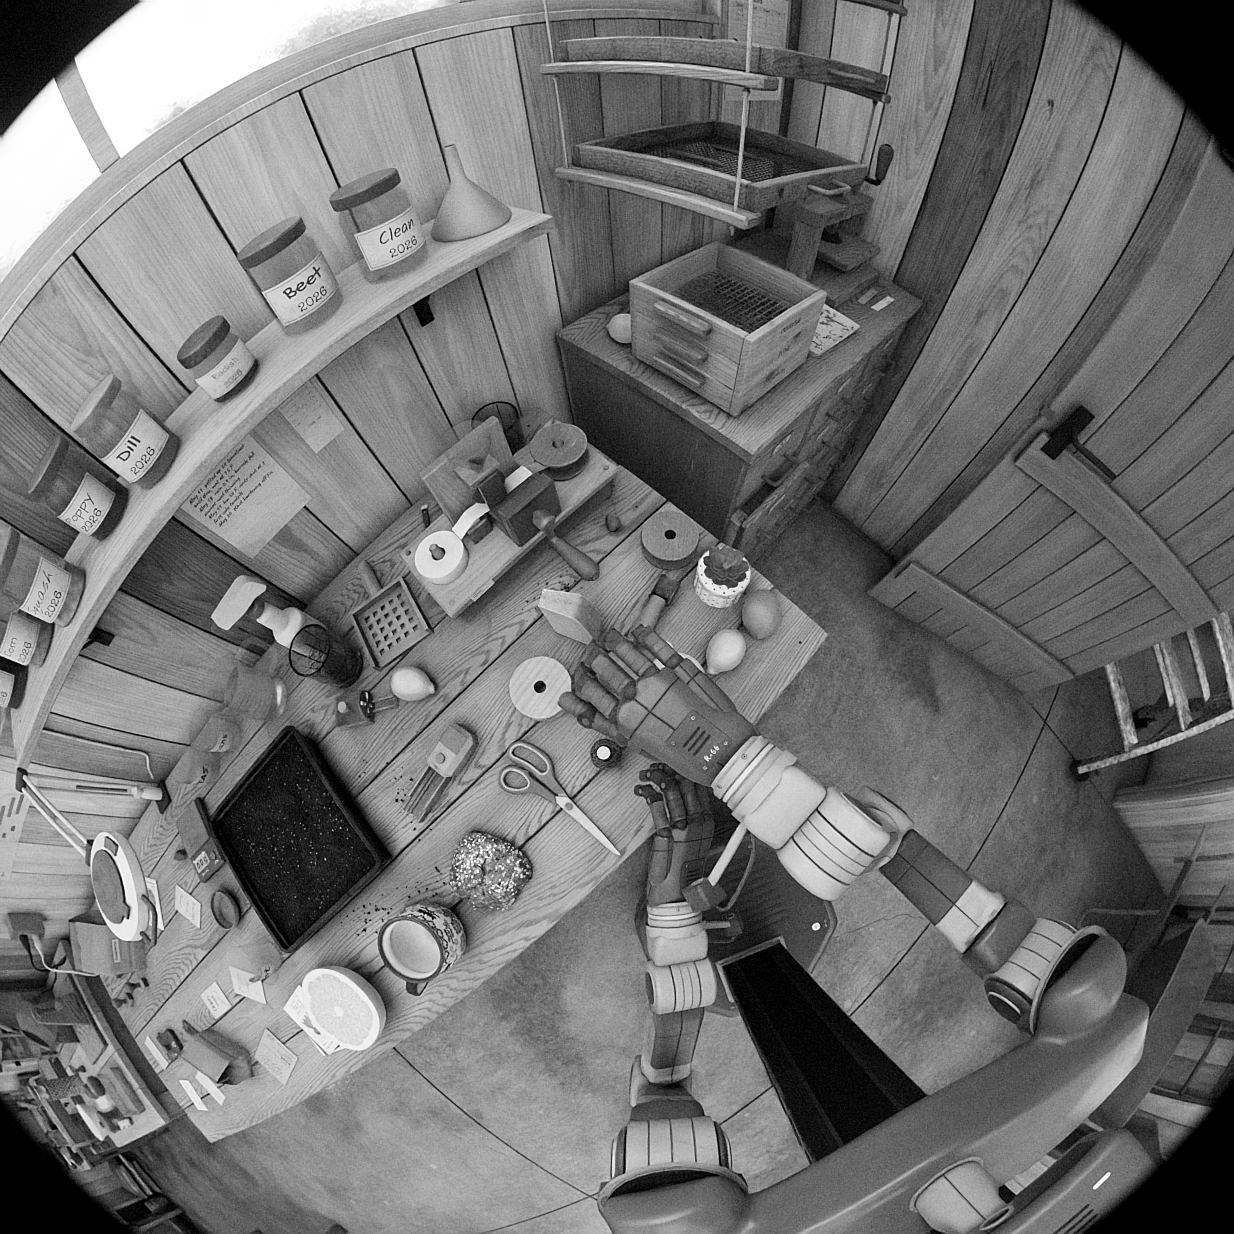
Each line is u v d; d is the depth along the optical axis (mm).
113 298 203
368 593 711
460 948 499
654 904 432
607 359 693
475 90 300
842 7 237
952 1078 830
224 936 535
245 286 327
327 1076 445
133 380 286
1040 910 1026
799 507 1416
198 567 518
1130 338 328
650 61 231
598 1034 1074
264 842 559
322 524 677
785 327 521
